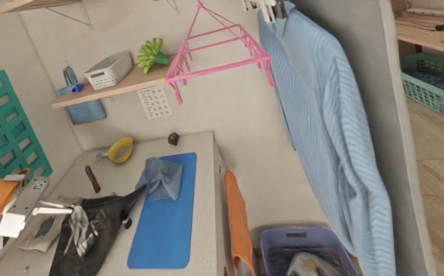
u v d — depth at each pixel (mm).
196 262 473
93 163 926
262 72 801
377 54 278
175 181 669
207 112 880
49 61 961
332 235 850
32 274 559
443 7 1556
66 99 706
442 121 1372
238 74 819
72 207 576
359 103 283
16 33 890
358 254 390
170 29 826
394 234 377
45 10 904
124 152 916
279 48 595
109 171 845
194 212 582
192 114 894
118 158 831
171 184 657
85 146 1039
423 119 1428
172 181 665
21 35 909
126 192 720
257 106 835
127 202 611
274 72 642
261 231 970
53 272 491
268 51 641
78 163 960
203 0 778
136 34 856
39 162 811
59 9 891
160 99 904
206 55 824
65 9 886
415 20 1561
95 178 760
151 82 620
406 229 335
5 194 525
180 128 920
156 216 602
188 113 896
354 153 275
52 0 647
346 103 270
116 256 537
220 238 548
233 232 563
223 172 854
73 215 567
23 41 910
